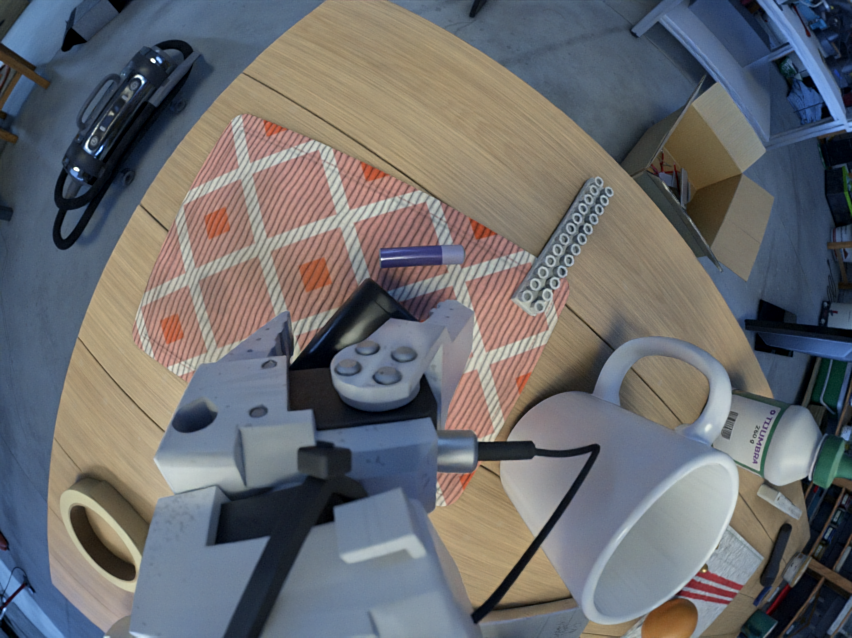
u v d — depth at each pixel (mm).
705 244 657
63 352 838
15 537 762
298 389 87
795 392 1279
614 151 1019
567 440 148
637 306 211
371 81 182
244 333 182
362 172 184
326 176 182
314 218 183
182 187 174
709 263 1098
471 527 208
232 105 173
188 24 803
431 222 190
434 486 80
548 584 221
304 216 182
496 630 202
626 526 88
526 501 153
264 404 74
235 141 174
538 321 201
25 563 768
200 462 58
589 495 112
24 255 772
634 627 244
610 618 94
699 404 226
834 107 388
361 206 185
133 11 734
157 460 56
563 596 225
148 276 175
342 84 181
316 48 176
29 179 740
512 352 200
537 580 219
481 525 209
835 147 1064
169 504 56
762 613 314
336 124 182
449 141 190
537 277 187
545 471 146
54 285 815
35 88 661
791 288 1209
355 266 187
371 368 82
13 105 627
